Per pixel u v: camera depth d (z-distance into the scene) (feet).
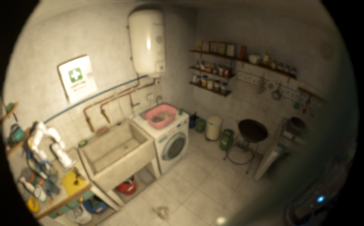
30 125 2.589
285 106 5.329
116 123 5.572
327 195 1.995
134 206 5.163
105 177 3.625
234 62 6.355
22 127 2.290
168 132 5.491
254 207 0.745
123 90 5.196
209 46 6.551
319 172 0.345
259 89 5.859
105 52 4.025
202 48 6.773
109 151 5.265
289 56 4.298
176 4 5.101
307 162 0.391
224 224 1.269
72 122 3.943
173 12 5.285
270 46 4.453
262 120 6.552
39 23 1.692
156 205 5.292
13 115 1.869
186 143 6.758
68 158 3.539
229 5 4.485
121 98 5.268
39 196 1.939
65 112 3.621
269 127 6.389
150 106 6.749
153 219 4.725
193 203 5.388
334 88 0.253
